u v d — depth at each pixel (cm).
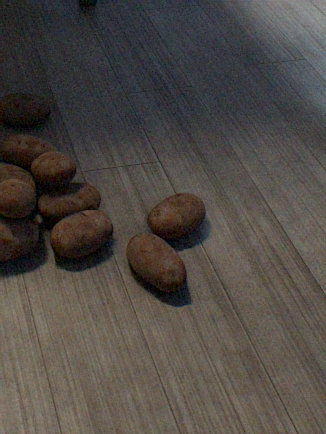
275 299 112.2
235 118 148.2
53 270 114.5
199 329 107.1
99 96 151.9
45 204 120.0
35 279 112.9
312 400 98.9
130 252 113.1
